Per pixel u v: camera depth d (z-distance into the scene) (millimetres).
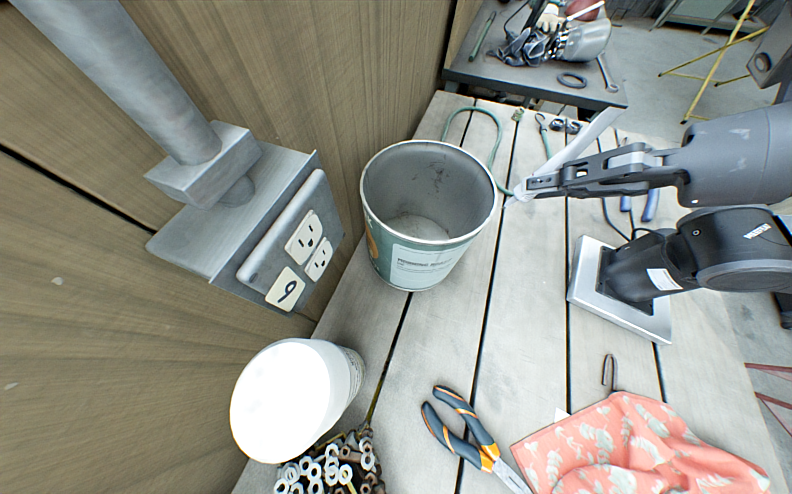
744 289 230
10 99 73
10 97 73
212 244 119
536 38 682
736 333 1147
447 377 298
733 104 2166
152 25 98
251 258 120
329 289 436
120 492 156
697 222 251
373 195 304
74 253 98
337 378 132
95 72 69
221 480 283
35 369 98
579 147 237
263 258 123
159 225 126
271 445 111
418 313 337
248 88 148
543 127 538
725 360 312
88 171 94
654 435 253
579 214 431
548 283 363
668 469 255
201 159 101
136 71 72
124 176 105
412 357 309
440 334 323
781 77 189
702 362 310
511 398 287
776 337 1140
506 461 258
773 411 951
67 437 117
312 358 130
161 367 154
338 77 238
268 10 144
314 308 394
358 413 278
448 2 577
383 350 312
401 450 262
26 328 92
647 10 3159
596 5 615
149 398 153
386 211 382
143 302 130
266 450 110
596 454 261
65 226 93
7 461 99
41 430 106
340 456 222
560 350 315
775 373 1020
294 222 139
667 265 269
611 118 224
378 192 317
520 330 327
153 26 98
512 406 283
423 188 350
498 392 290
